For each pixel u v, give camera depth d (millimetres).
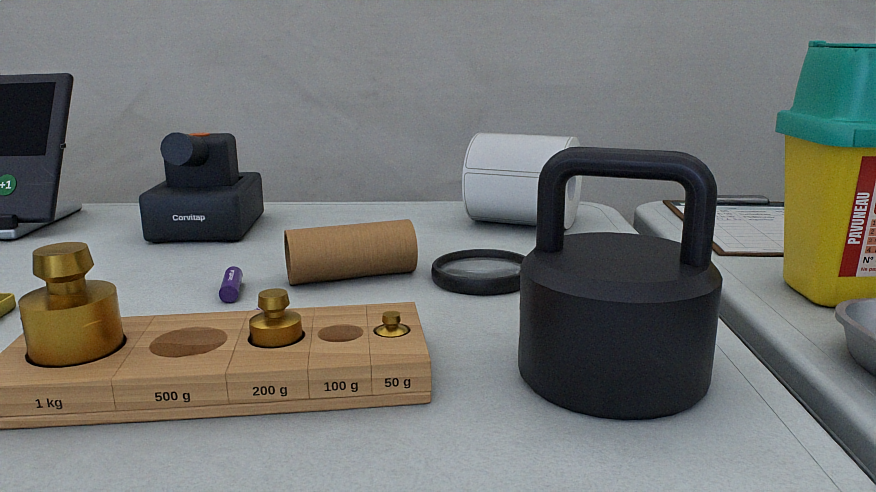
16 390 342
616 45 925
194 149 650
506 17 920
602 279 343
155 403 353
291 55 944
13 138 726
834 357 420
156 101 965
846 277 486
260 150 982
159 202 672
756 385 387
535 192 685
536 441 337
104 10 932
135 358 371
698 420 352
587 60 932
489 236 701
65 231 741
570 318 349
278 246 674
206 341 416
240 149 982
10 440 338
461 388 390
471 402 375
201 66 951
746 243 651
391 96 955
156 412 355
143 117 972
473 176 709
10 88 739
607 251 389
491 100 951
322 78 951
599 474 309
